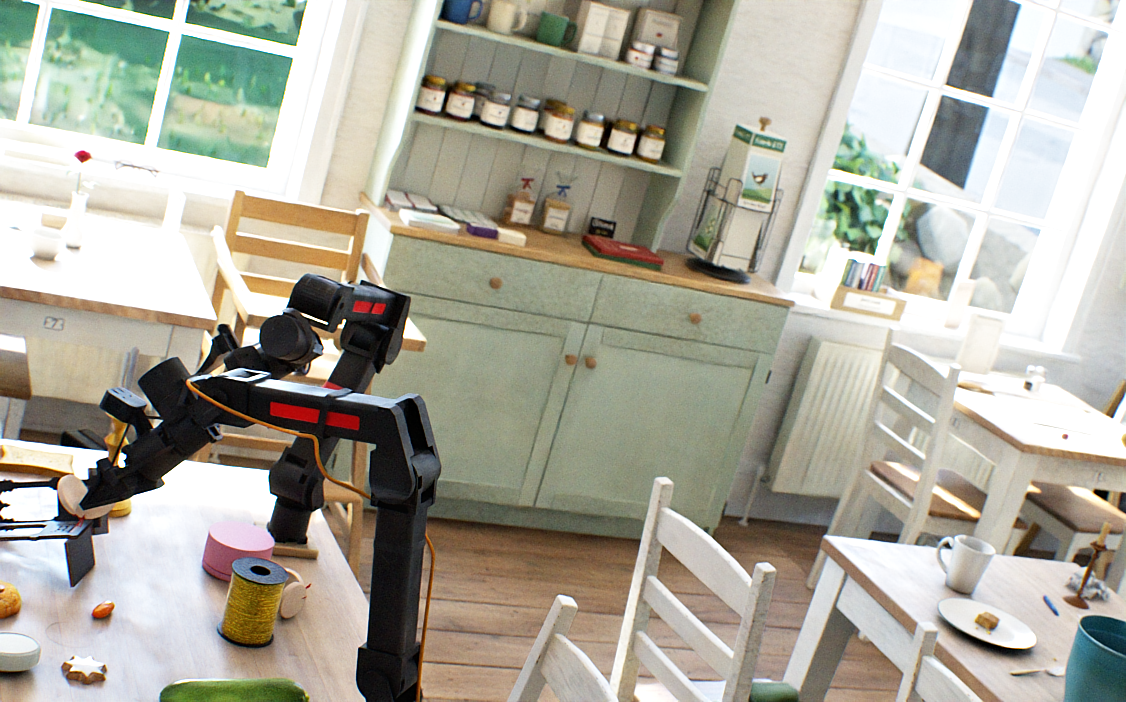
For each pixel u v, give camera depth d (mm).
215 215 4545
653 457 4937
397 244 4386
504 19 4470
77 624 2100
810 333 5408
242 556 2338
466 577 4437
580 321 4683
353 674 2189
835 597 3245
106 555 2315
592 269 4626
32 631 2047
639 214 5007
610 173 4923
